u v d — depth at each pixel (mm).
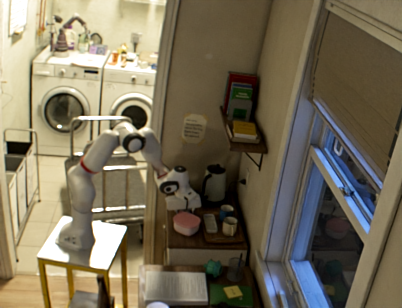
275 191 2074
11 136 3245
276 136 2183
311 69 1847
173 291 2050
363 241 1495
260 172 2427
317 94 1797
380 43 1312
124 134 2002
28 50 3425
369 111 1352
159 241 2968
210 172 2683
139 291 2008
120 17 4363
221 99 2699
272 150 2232
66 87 3772
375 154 1313
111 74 3935
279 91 2199
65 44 3784
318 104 1791
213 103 2689
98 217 3054
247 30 2561
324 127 1962
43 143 3917
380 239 1179
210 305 2097
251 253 2528
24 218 2891
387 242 1182
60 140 3988
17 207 2836
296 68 1978
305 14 1934
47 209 3329
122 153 3852
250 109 2527
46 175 3722
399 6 1154
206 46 2504
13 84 3143
